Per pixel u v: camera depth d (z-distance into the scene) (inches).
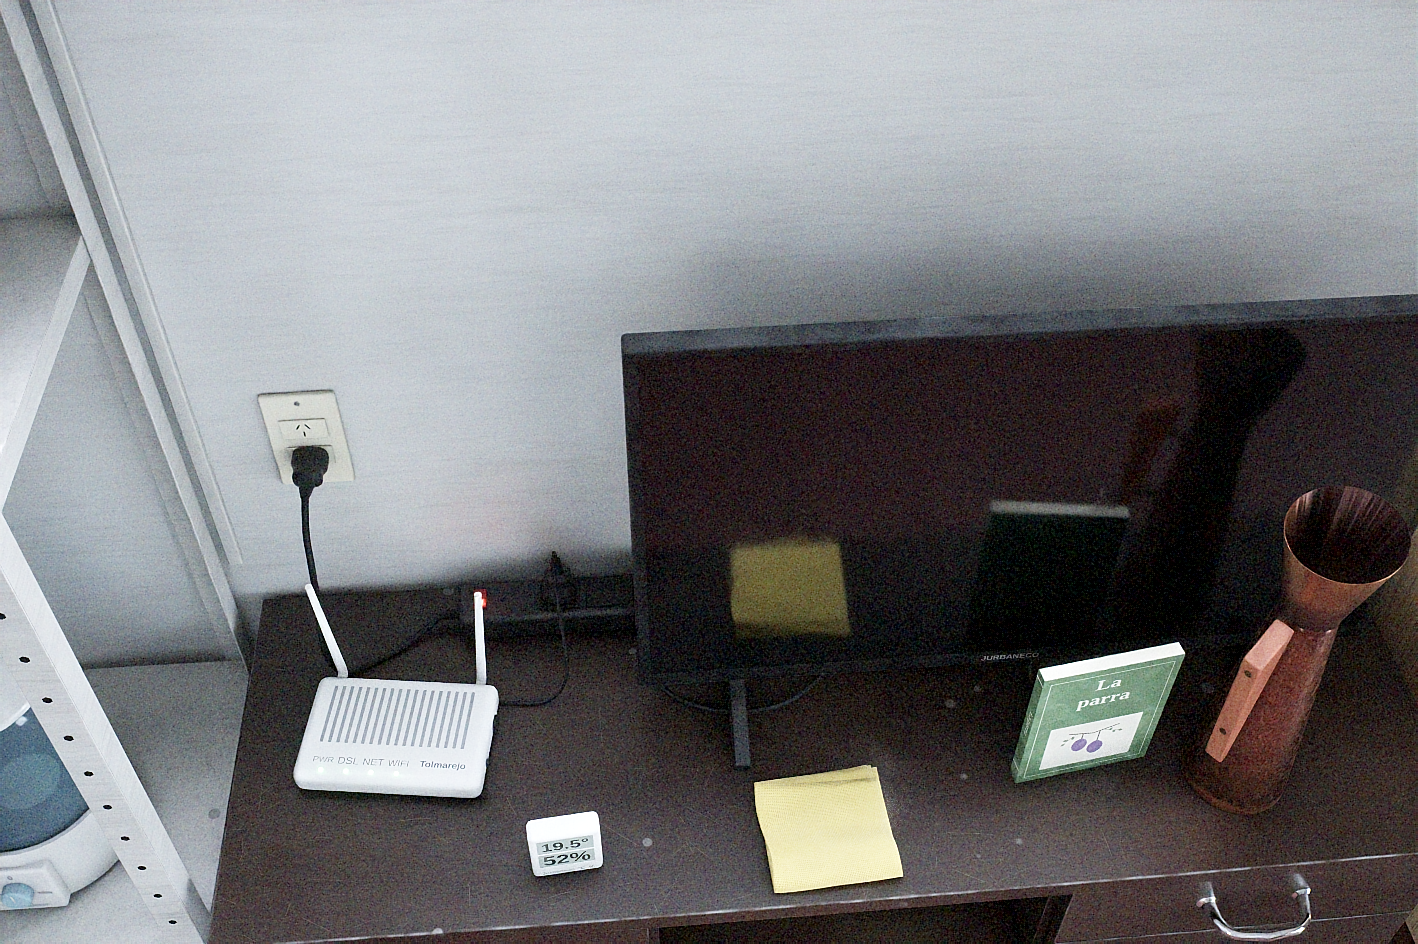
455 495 57.46
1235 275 52.67
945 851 51.90
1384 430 47.94
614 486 57.87
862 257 50.63
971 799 53.41
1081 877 51.17
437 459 55.94
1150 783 53.90
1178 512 50.06
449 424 54.67
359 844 51.98
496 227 48.38
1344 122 48.19
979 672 57.51
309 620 59.21
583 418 55.04
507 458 56.23
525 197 47.62
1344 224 51.36
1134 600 53.47
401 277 49.53
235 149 45.36
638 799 53.37
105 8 41.60
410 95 44.55
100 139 44.66
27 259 44.11
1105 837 52.30
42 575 58.75
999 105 46.62
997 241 50.62
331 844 51.97
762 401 44.54
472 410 54.25
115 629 61.58
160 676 61.99
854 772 53.99
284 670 57.42
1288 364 45.33
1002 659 55.44
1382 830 52.48
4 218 46.40
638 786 53.76
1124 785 53.84
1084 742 52.88
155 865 48.60
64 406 52.35
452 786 52.49
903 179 48.39
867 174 48.13
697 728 55.59
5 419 39.08
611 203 48.09
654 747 54.97
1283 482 49.40
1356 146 48.94
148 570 59.08
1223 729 49.20
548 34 43.48
